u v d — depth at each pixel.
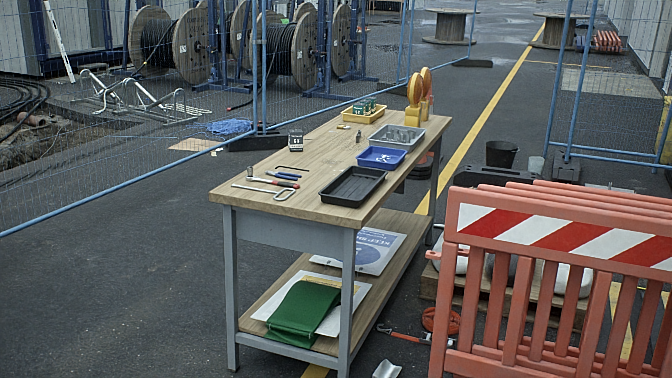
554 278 2.225
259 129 6.227
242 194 2.373
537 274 3.376
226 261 2.515
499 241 2.175
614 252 2.036
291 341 2.548
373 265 3.209
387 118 3.656
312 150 2.970
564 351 2.382
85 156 5.545
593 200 2.154
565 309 2.325
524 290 2.203
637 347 2.268
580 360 2.210
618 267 2.048
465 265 3.283
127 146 5.885
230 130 6.404
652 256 1.995
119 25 9.889
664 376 2.107
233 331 2.625
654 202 2.151
